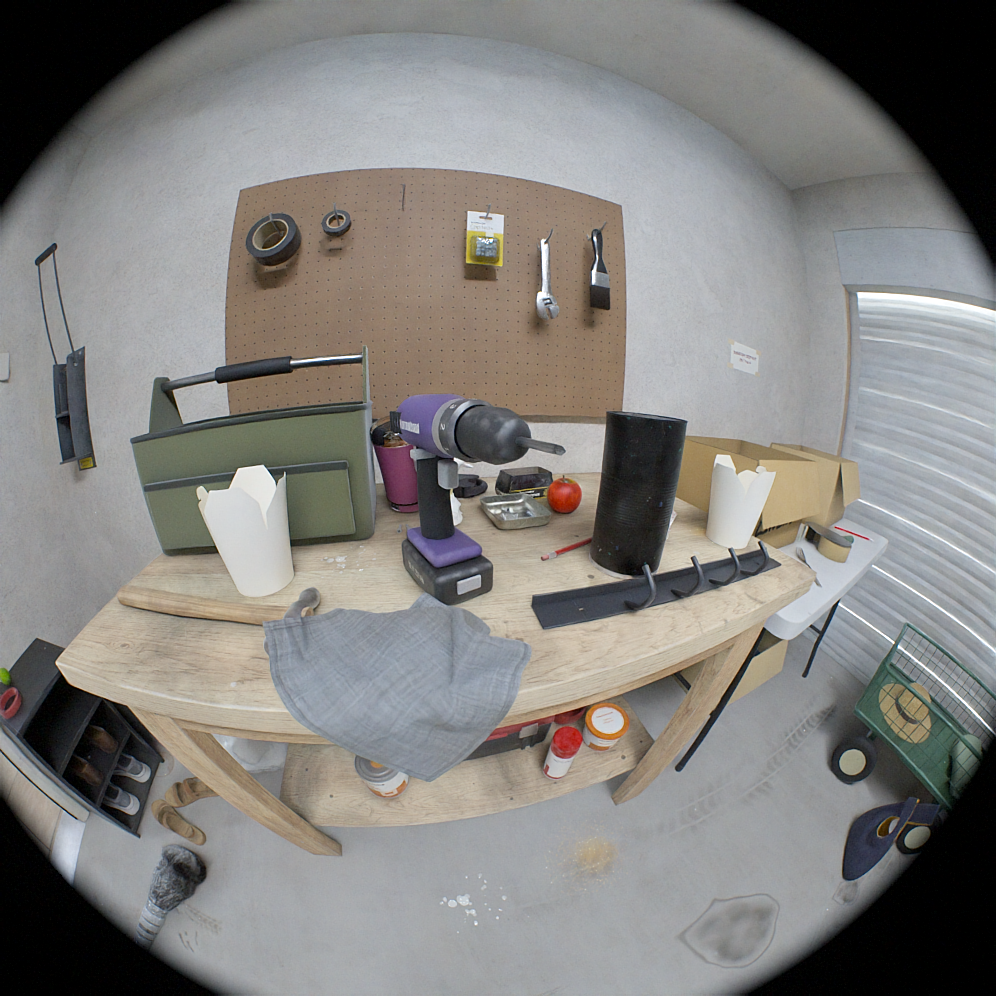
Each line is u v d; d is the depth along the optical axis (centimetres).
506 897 40.2
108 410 49.8
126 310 42.7
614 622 30.0
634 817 59.0
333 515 42.8
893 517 68.3
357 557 42.4
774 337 88.1
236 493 26.8
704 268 73.5
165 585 30.7
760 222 69.0
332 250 53.3
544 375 73.9
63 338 34.7
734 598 31.4
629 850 49.0
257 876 32.5
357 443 42.0
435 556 32.2
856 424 86.0
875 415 74.3
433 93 40.2
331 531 43.5
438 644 26.7
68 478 49.2
